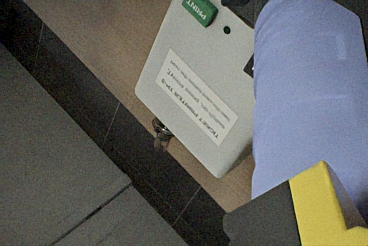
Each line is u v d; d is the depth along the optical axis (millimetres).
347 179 107
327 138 113
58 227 2658
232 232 73
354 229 60
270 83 132
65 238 2661
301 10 140
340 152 110
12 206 2650
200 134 603
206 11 503
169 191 2733
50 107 2959
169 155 2588
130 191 2883
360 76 123
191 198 2649
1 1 2840
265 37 147
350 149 110
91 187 2823
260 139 128
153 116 858
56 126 2919
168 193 2747
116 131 2766
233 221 75
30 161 2783
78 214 2720
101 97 2703
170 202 2775
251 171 780
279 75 131
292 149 114
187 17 531
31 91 2968
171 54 570
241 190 814
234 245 71
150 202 2892
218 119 573
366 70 124
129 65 834
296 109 122
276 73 133
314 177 72
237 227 74
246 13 180
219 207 2544
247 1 176
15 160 2761
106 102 2697
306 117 119
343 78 123
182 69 570
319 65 126
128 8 774
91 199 2777
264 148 124
